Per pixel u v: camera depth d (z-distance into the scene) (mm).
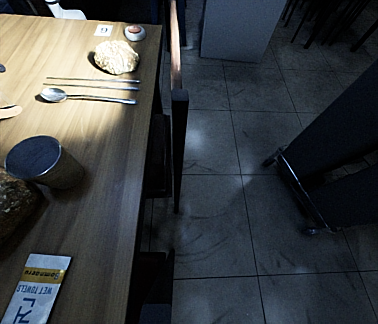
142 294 433
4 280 224
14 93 367
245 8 1287
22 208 233
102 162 309
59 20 501
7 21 481
